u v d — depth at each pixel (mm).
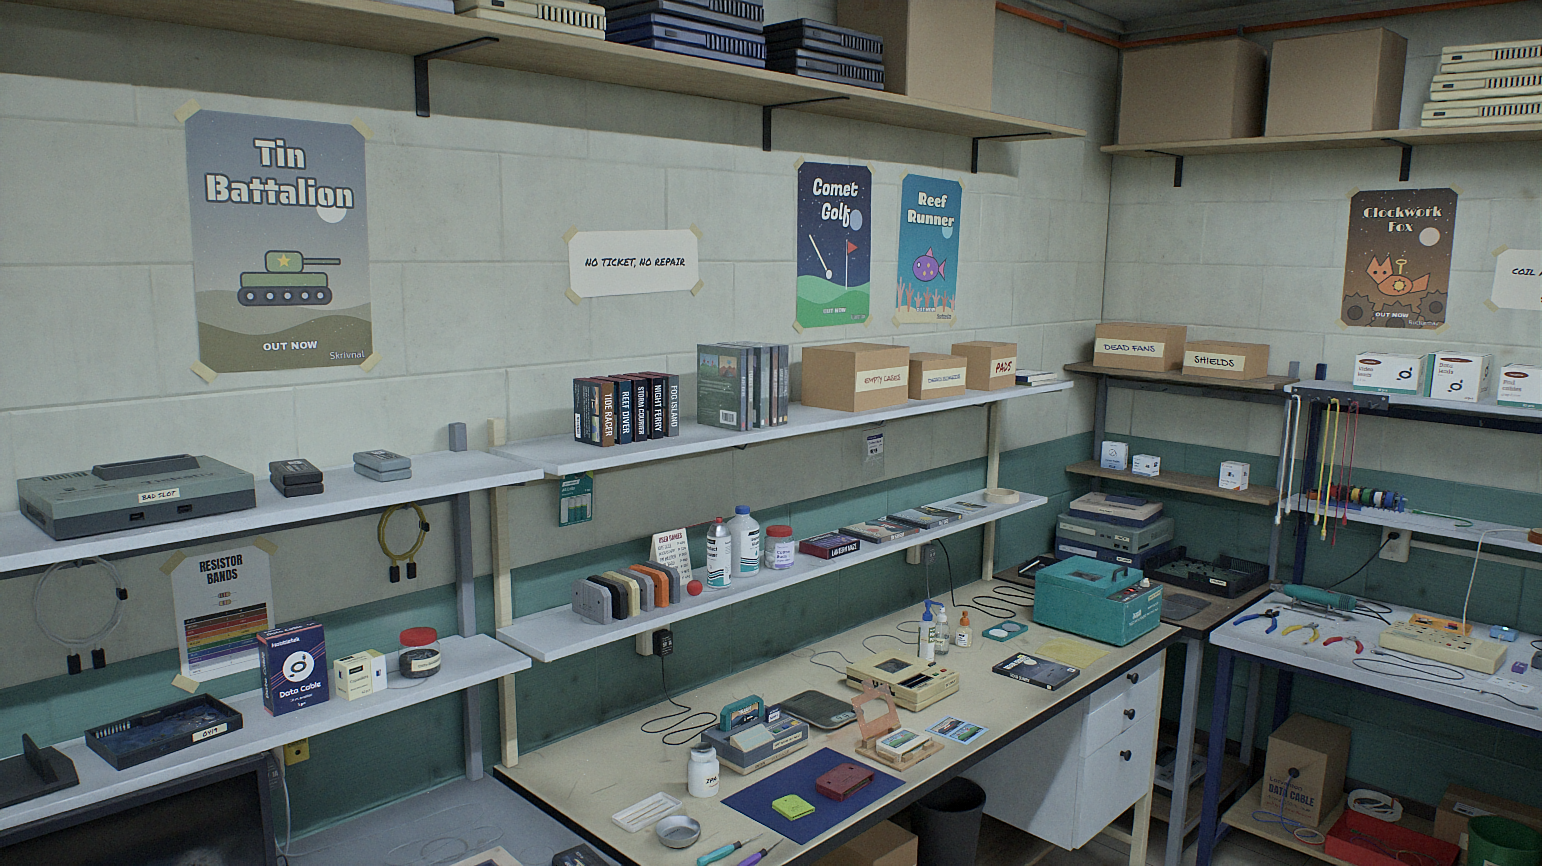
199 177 1548
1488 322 2835
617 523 2225
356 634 1835
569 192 2022
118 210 1479
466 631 1954
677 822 1852
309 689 1645
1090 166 3450
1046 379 2952
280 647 1602
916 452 2969
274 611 1724
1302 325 3184
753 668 2582
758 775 2054
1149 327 3304
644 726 2260
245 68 1573
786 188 2446
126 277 1498
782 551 2381
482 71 1854
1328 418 3165
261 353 1649
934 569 3119
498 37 1601
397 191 1774
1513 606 2876
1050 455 3529
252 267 1622
